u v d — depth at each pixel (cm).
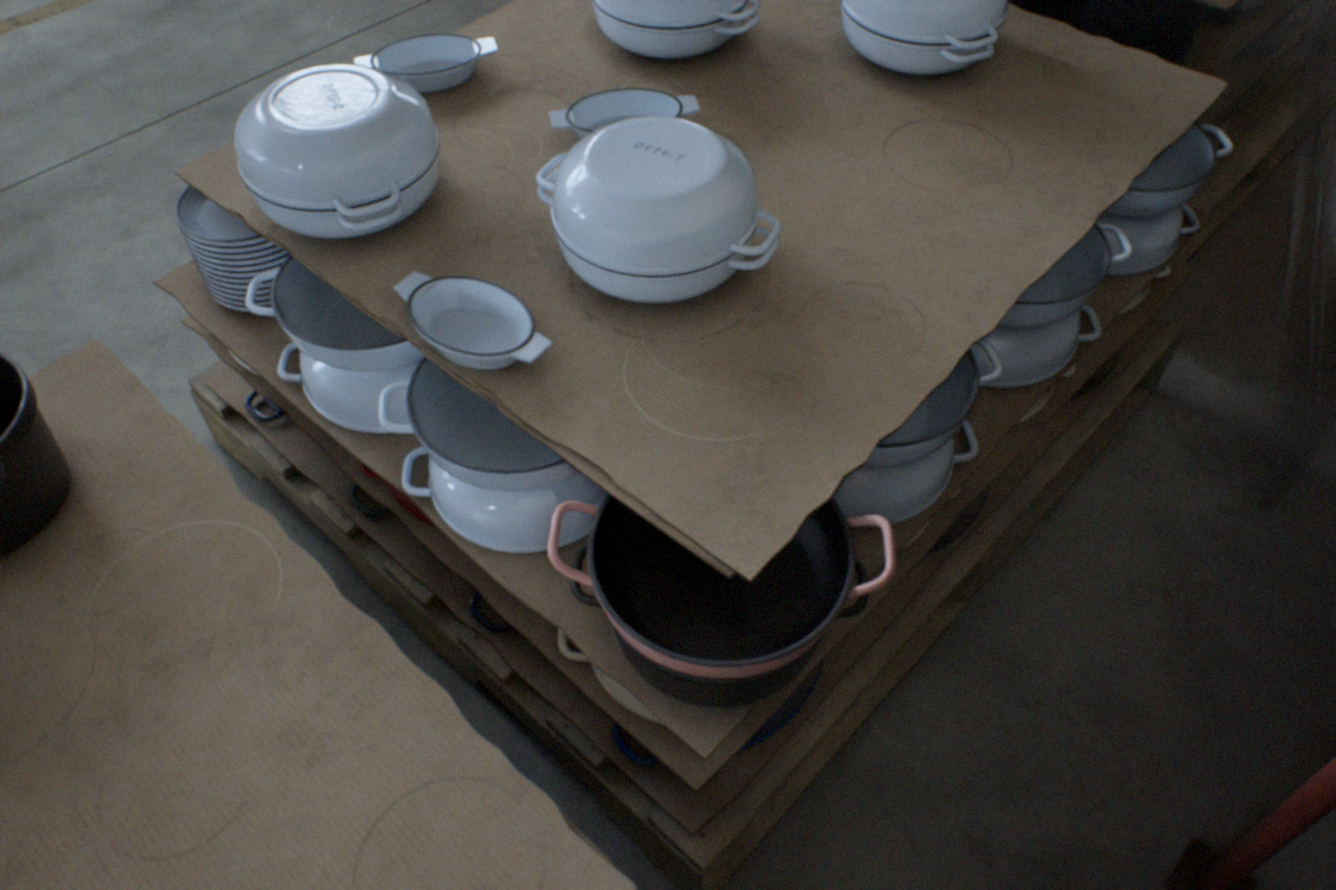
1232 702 143.0
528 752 138.1
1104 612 152.3
